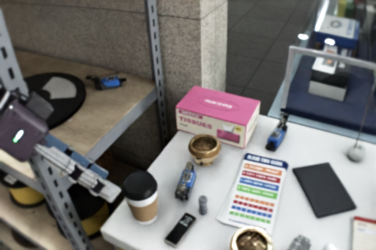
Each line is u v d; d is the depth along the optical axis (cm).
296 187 67.4
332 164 72.1
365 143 77.2
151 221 61.1
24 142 37.7
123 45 98.2
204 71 92.1
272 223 59.9
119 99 89.4
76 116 83.7
